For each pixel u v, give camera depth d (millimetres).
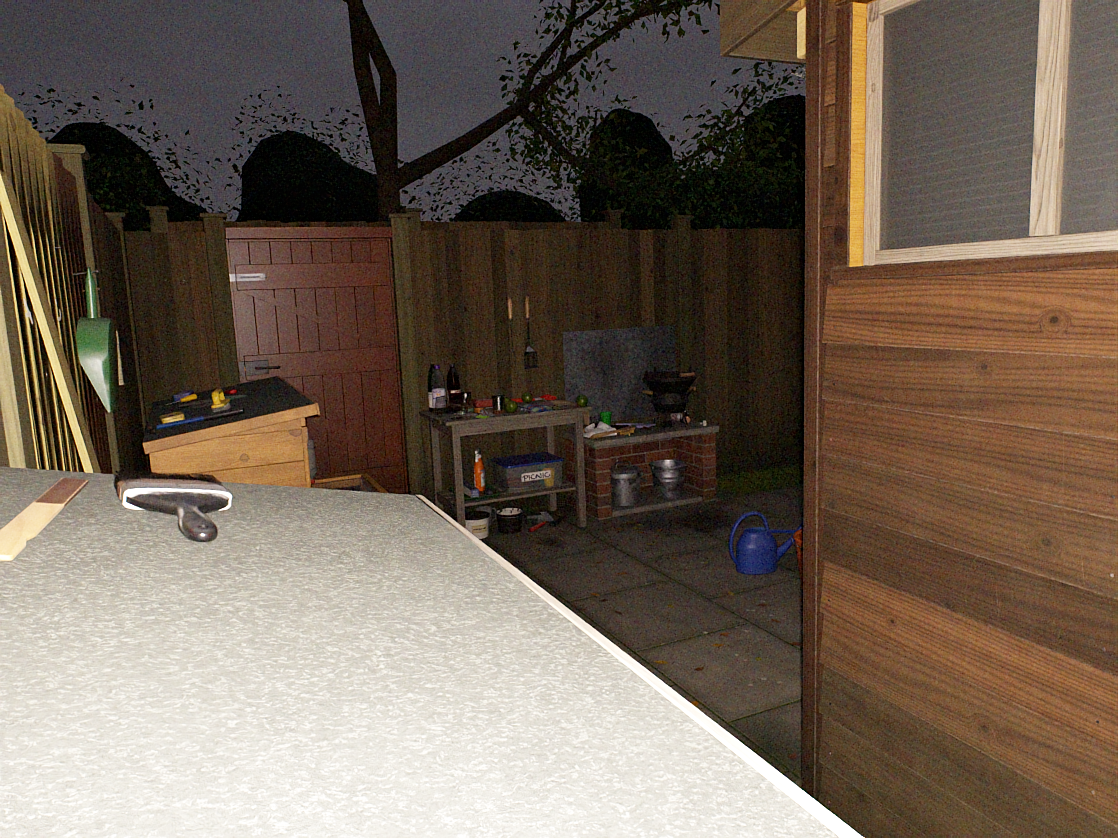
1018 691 1428
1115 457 1245
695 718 497
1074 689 1339
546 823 360
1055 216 1320
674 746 455
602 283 5316
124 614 525
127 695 418
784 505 5153
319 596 619
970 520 1487
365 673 490
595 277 5297
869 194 1663
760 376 5973
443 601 653
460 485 4496
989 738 1493
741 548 3939
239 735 395
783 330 6010
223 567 654
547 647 583
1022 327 1355
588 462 5020
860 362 1696
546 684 516
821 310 1767
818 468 1818
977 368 1447
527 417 4624
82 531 694
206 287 4316
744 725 2592
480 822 353
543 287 5147
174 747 375
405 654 530
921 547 1601
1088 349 1256
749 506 5170
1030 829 1434
